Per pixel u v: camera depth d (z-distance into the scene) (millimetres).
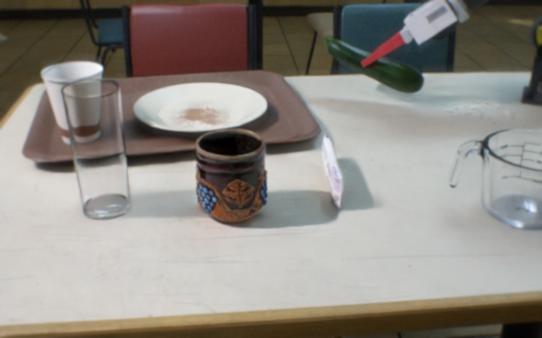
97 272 635
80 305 586
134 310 581
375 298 603
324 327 586
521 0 5763
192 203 769
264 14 5130
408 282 627
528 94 1131
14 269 637
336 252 675
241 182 690
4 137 950
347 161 886
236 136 748
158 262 653
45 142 912
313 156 900
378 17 1583
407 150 924
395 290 615
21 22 4894
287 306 590
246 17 1567
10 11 4928
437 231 717
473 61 4016
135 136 951
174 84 1158
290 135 962
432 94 1158
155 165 866
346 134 976
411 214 751
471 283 626
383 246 687
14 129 979
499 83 1226
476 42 4476
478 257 669
